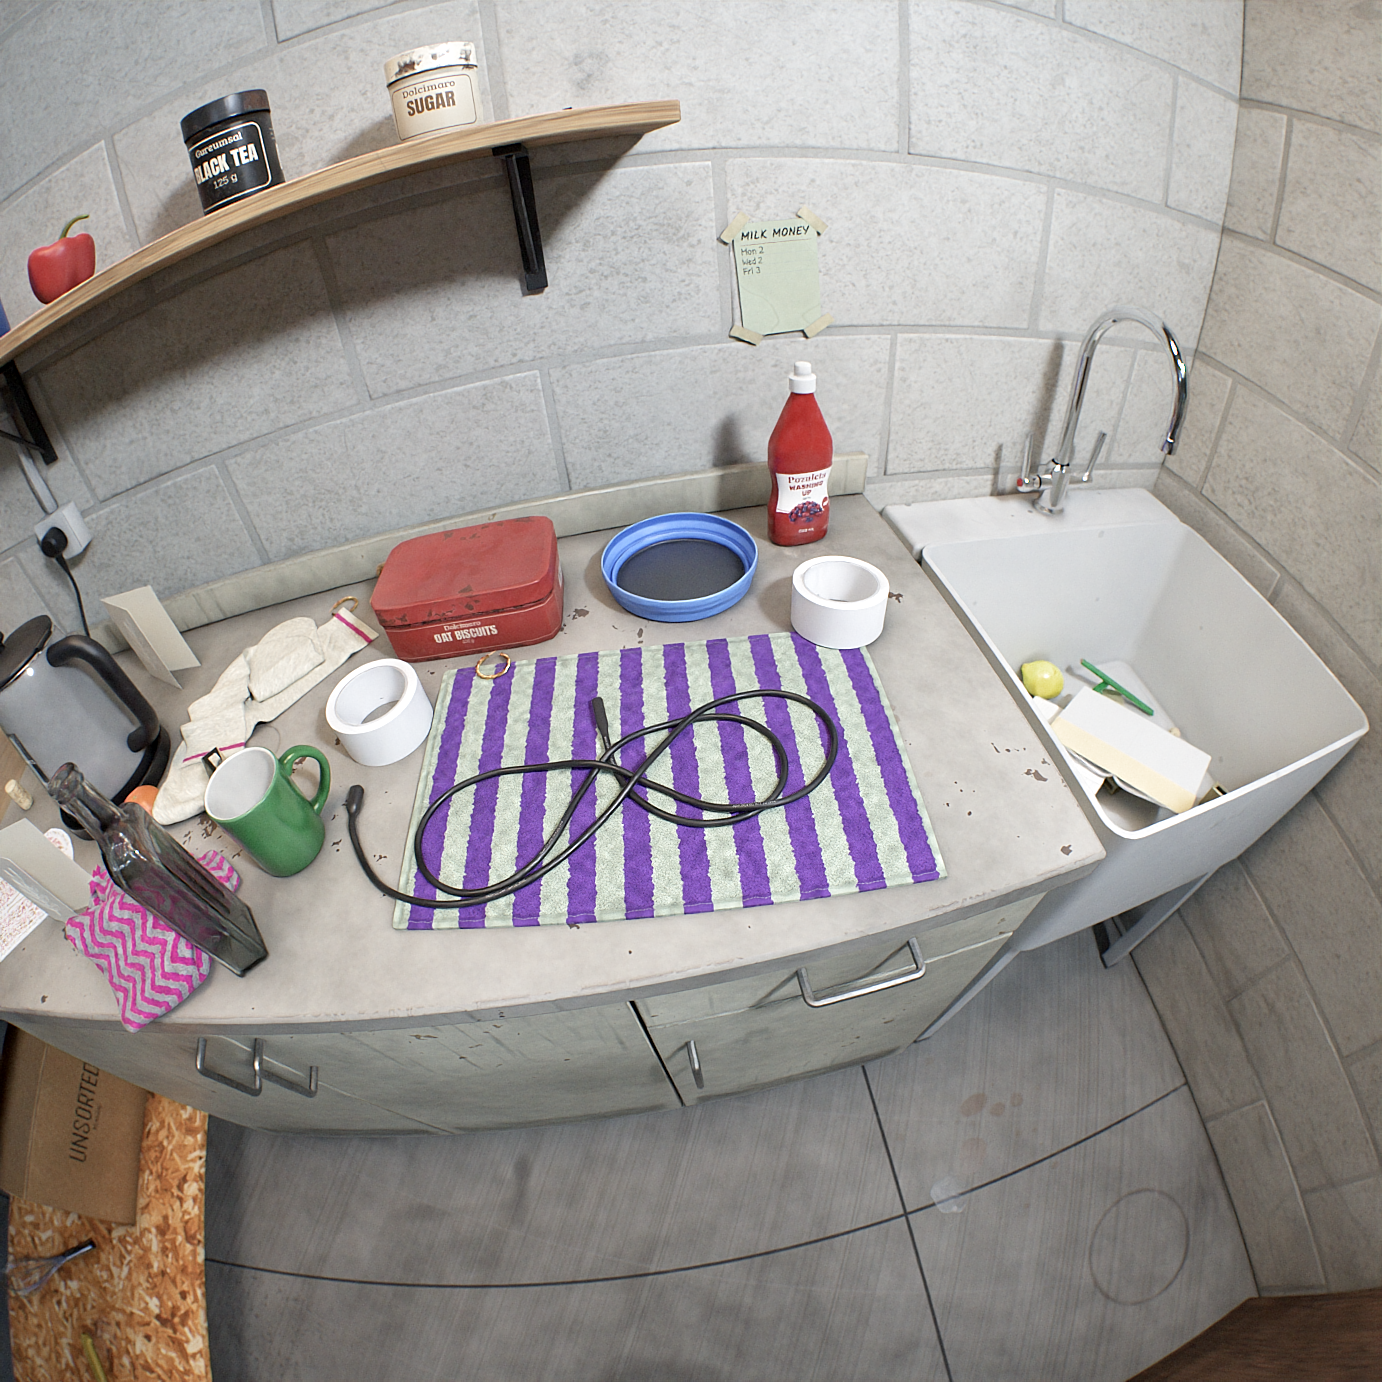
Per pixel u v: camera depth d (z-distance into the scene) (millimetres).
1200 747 902
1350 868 618
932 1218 913
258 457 678
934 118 518
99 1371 431
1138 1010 1115
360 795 554
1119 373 790
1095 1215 844
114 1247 649
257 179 369
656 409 759
